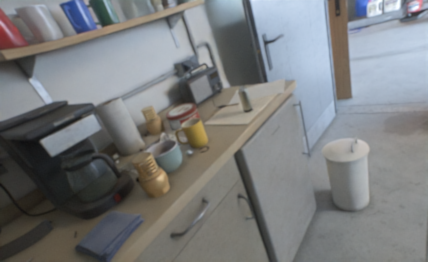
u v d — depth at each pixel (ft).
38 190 3.360
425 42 12.765
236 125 3.681
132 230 2.342
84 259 2.250
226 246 3.468
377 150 7.095
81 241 2.364
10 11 3.182
